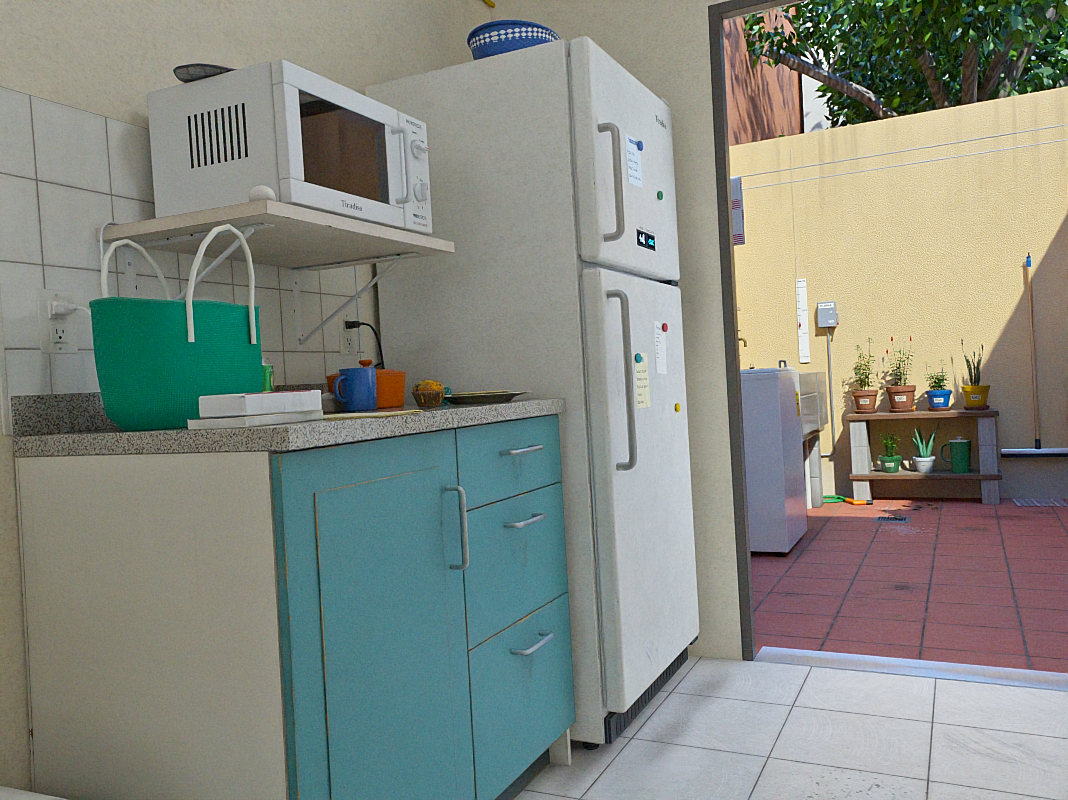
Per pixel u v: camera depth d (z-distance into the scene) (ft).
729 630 9.514
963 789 6.442
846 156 20.413
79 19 5.538
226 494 4.337
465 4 9.953
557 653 6.875
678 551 8.620
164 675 4.560
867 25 21.512
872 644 9.777
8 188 5.056
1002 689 8.307
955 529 16.051
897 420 20.140
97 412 5.456
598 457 7.133
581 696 7.275
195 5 6.383
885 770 6.783
